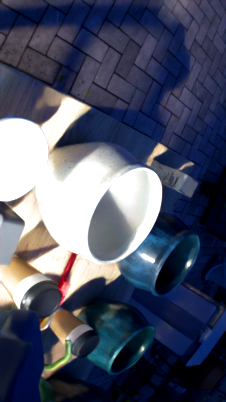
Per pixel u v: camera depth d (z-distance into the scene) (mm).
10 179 336
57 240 442
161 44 1810
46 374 718
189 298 1795
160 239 596
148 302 1868
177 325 1733
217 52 2262
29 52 1270
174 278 689
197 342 1744
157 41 1777
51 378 732
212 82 2367
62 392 677
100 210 550
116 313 663
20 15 1160
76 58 1451
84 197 395
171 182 635
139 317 678
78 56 1454
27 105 421
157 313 1818
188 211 2897
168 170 645
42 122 450
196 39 2023
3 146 314
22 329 90
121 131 574
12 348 76
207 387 2933
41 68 1346
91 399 668
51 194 415
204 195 3009
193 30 1962
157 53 1819
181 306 1792
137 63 1743
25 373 70
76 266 633
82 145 442
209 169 2876
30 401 70
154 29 1720
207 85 2332
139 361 3600
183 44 1950
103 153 422
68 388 692
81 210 395
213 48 2205
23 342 80
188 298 1797
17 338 83
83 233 394
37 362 97
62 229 416
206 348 1899
